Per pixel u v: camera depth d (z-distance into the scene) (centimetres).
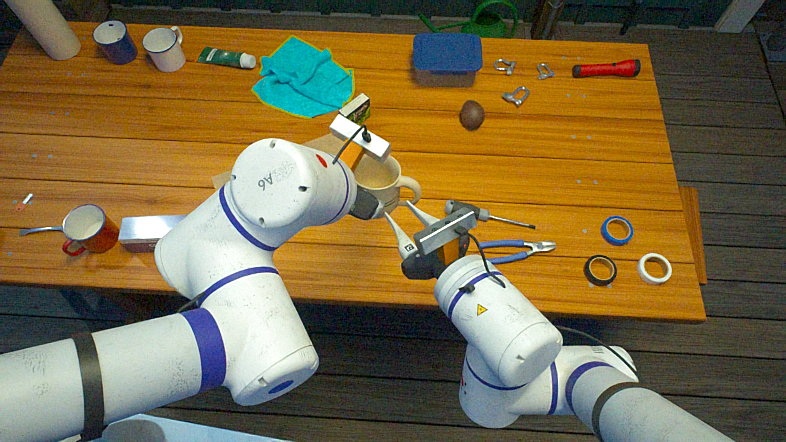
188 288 61.0
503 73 140.8
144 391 47.3
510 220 119.7
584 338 185.1
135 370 46.8
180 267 60.2
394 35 146.9
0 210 123.0
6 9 225.8
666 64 240.8
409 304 112.8
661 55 243.2
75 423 44.1
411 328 187.0
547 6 226.1
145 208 123.0
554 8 223.2
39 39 136.4
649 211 121.8
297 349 54.9
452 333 186.1
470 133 131.9
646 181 125.4
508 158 128.5
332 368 181.0
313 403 175.9
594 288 113.6
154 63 140.3
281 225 56.3
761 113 228.0
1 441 40.5
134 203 123.6
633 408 55.5
